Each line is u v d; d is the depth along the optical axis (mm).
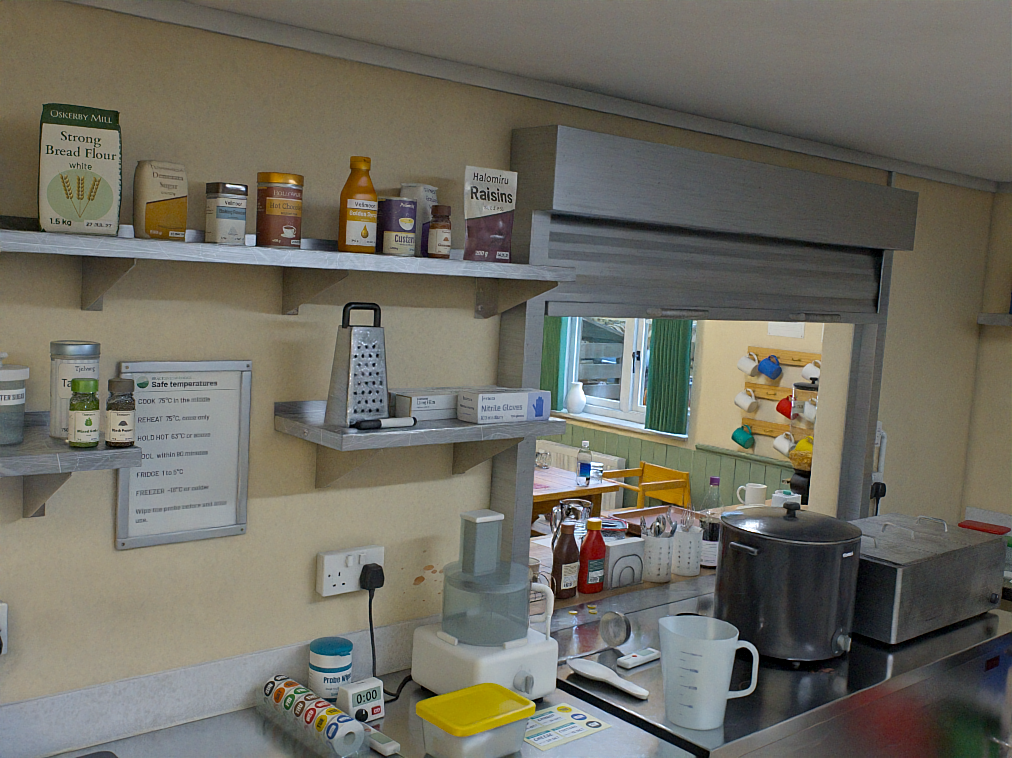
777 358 5397
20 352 1728
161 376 1883
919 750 2632
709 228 2638
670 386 5841
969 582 2857
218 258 1666
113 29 1765
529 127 2302
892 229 3150
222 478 1983
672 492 5782
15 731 1785
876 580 2653
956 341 3809
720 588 2597
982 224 3835
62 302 1762
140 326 1853
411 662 2327
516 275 2075
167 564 1937
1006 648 2839
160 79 1826
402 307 2212
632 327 6354
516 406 2137
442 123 2224
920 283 3594
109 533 1859
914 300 3581
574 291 2429
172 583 1948
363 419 1954
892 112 2509
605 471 5808
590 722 2090
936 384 3749
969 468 3960
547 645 2165
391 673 2285
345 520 2180
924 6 1577
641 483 5982
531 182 2301
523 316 2330
